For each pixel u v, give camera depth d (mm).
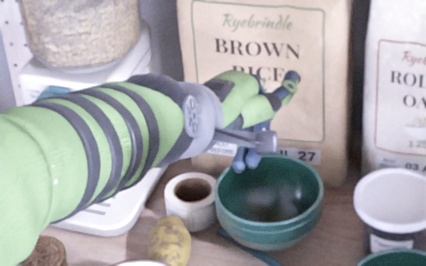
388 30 1096
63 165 648
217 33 1131
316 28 1091
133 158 745
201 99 890
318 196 1116
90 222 1209
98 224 1205
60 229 1230
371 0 1097
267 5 1098
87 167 682
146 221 1224
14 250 584
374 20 1102
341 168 1214
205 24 1130
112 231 1203
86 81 1146
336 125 1171
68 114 683
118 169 720
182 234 1157
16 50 1357
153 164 799
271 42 1118
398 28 1091
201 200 1188
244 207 1190
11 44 1357
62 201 656
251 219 1188
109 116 726
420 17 1082
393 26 1093
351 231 1173
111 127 719
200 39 1145
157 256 1132
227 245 1179
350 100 1212
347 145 1238
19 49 1355
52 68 1171
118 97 762
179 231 1158
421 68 1098
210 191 1198
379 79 1129
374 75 1130
